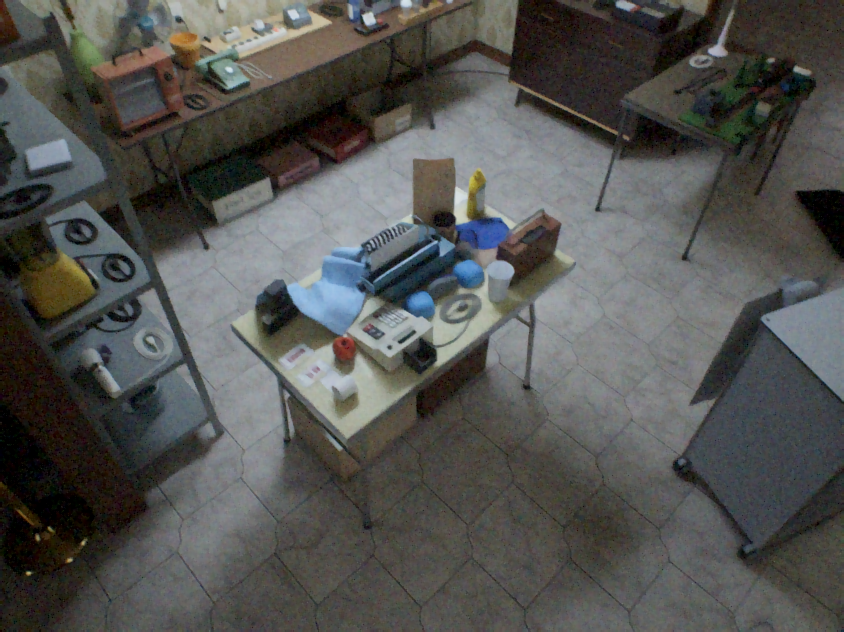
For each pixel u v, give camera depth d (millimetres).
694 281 3295
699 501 2491
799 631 2180
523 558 2338
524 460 2604
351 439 1818
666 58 3539
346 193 3761
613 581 2286
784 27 5267
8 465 2426
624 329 3075
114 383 2156
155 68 2696
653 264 3377
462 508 2465
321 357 1996
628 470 2577
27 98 1979
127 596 2239
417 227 2119
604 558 2340
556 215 3640
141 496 2488
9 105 1951
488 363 2932
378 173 3893
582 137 4169
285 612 2208
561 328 3076
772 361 1966
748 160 4011
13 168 1737
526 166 3952
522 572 2304
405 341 1940
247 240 3480
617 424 2721
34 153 1756
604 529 2413
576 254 3424
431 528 2411
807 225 3597
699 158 4022
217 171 3625
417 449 2634
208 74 3076
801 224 3603
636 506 2475
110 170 1696
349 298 2128
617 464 2595
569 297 3213
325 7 3655
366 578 2286
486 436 2677
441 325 2088
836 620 2204
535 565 2322
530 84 4164
